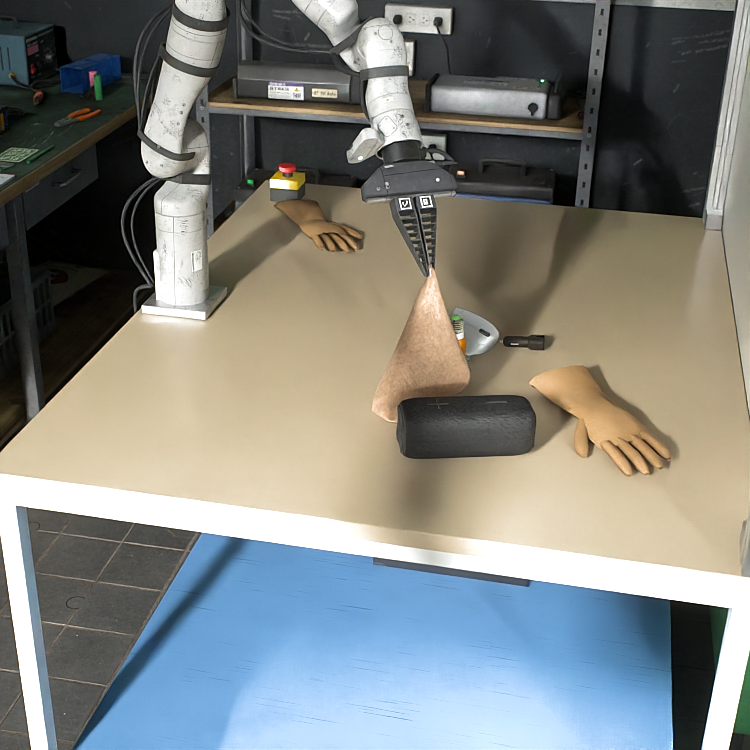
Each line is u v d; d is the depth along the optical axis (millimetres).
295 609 2374
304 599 2403
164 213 2111
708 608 2771
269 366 2006
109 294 3851
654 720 2114
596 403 1838
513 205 2789
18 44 3490
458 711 2124
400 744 2049
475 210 2751
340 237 2511
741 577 1502
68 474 1686
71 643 2613
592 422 1801
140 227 4016
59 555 2904
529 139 3626
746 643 1555
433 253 1799
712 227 2662
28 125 3189
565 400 1876
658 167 3586
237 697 2144
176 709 2114
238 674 2199
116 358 2021
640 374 2008
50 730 1929
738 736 2396
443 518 1606
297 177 2769
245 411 1863
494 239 2581
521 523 1599
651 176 3602
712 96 3465
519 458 1752
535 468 1728
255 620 2340
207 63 1954
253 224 2634
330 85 3273
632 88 3499
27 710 1898
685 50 3424
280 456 1743
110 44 3753
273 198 2775
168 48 1951
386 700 2146
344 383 1956
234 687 2168
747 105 2436
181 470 1702
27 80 3536
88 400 1885
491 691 2173
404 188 1799
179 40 1927
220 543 2571
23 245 2915
